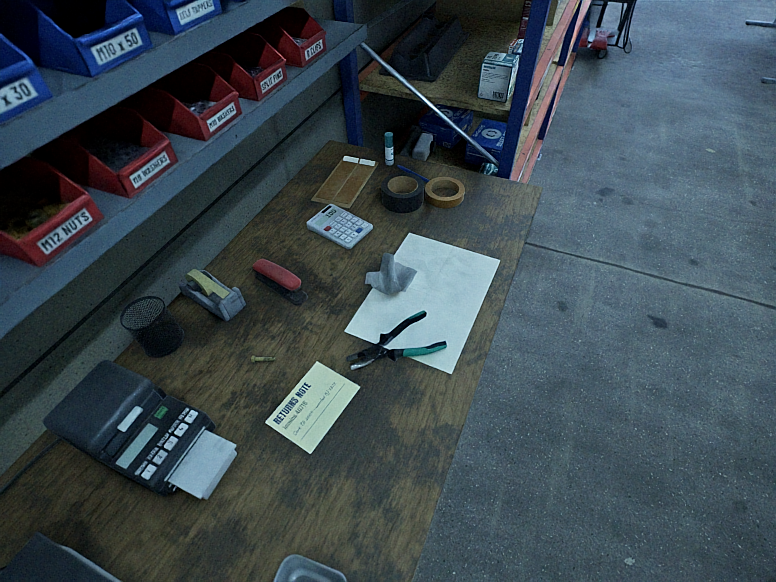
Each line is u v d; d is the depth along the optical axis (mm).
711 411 1689
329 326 897
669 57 3886
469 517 1463
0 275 502
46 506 680
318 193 1193
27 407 735
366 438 739
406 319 880
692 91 3447
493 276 978
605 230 2392
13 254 511
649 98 3387
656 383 1774
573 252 2285
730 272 2166
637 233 2370
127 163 609
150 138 634
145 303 847
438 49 1427
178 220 921
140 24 535
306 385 808
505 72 1209
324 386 805
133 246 836
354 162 1290
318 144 1356
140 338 807
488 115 2030
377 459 716
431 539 1422
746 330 1935
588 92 3477
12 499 688
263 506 672
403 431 746
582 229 2402
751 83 3514
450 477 1550
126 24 512
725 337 1913
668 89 3479
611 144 2965
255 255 1042
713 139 2976
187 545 639
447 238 1066
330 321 906
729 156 2836
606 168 2780
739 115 3182
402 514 660
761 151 2866
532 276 2179
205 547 637
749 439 1614
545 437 1637
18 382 720
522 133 1951
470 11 1751
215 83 720
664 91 3458
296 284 902
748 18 4478
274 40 848
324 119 1346
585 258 2254
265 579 609
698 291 2089
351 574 611
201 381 820
